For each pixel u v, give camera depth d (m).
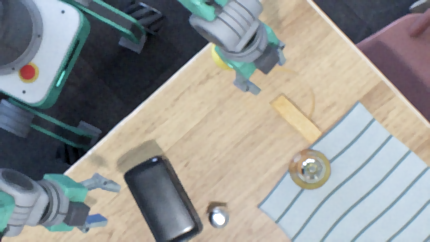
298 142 1.645
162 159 1.542
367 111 1.626
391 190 1.610
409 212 1.603
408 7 2.336
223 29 1.223
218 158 1.669
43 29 2.093
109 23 2.189
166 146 1.687
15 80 2.098
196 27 1.253
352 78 1.635
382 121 1.621
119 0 2.474
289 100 1.652
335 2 2.369
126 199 1.695
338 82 1.639
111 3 2.477
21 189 1.298
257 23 1.284
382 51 1.903
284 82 1.656
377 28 2.347
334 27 1.647
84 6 2.162
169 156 1.685
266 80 1.662
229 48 1.244
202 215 1.668
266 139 1.655
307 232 1.632
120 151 1.702
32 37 2.076
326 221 1.627
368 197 1.617
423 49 1.888
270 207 1.646
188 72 1.688
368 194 1.617
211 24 1.223
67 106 2.482
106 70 2.468
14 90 2.097
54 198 1.359
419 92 1.884
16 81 2.097
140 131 1.698
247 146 1.661
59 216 1.371
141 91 2.447
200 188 1.672
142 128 1.698
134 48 2.376
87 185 1.434
